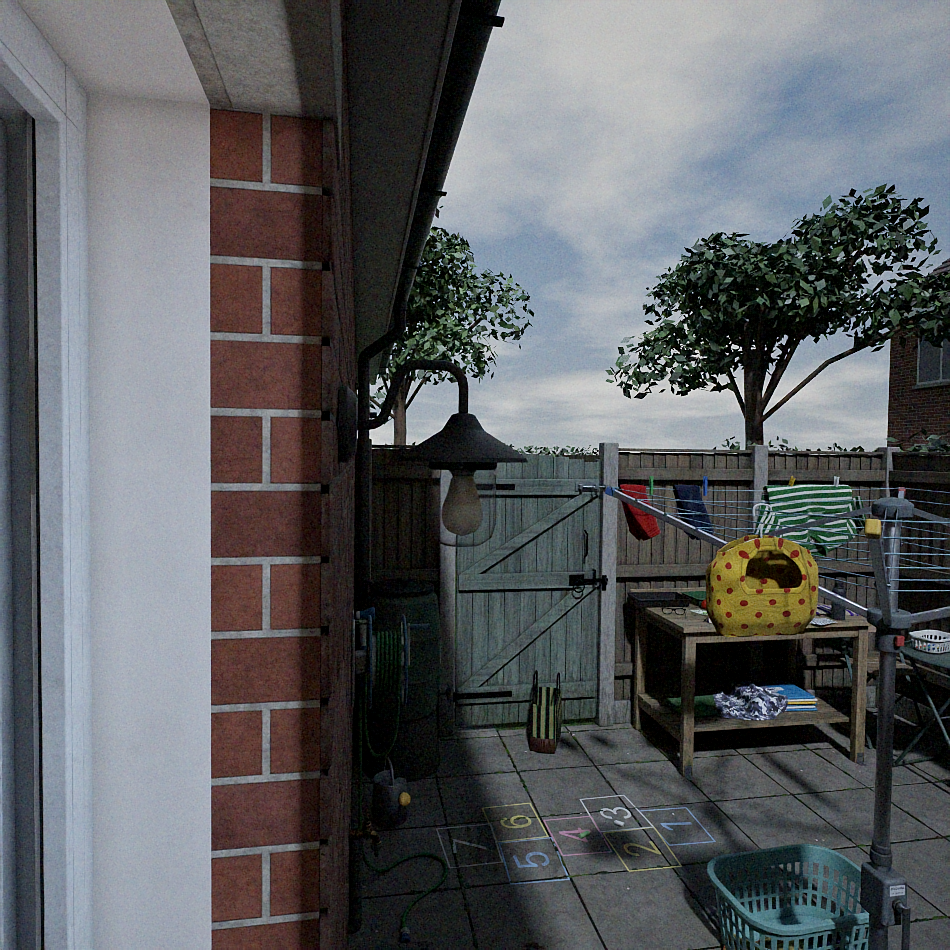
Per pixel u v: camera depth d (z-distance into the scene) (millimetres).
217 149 634
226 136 635
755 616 1444
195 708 649
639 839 2981
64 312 567
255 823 663
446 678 4028
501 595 4105
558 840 2964
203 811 654
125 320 625
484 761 3726
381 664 2517
